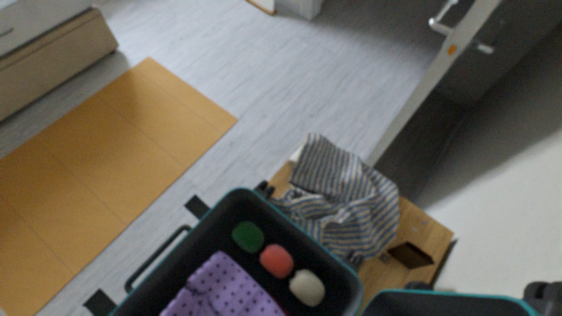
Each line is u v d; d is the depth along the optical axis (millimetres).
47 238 1472
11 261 1418
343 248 739
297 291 635
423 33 2275
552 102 823
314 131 1826
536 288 317
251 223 713
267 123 1841
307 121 1859
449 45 708
